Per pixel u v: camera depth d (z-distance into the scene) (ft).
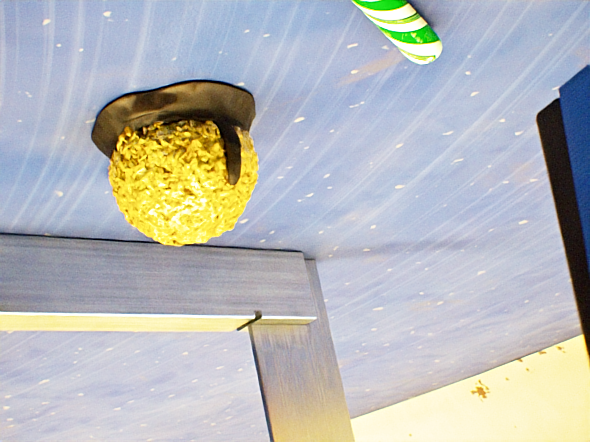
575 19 1.263
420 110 1.402
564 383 2.869
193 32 1.126
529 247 2.033
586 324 0.167
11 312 1.458
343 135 1.425
